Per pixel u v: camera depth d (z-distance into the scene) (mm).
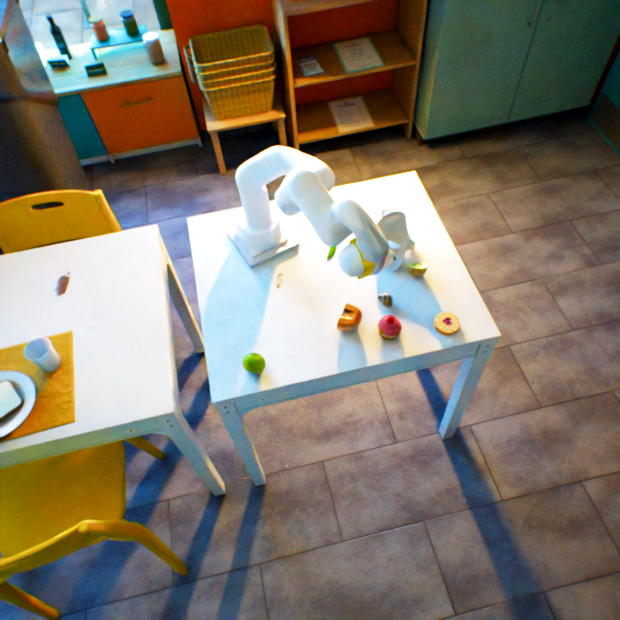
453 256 1586
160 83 2780
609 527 1829
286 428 2106
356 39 2853
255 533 1886
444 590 1749
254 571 1816
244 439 1602
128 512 1957
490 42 2553
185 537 1894
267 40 2623
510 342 2266
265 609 1749
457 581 1762
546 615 1693
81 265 1658
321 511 1915
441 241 1623
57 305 1573
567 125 3054
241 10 2646
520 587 1741
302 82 2663
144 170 3065
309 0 2388
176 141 3073
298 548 1849
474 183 2834
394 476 1971
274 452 2052
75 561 1872
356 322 1422
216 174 3007
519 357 2223
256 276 1590
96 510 1524
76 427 1343
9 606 1805
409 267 1522
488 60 2628
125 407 1367
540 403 2100
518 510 1877
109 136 2956
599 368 2171
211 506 1950
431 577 1773
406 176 1799
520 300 2386
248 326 1488
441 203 2765
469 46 2544
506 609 1708
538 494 1904
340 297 1526
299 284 1562
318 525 1888
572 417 2060
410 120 2979
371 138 3103
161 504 1966
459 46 2532
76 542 1255
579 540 1811
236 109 2752
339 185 2893
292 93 2681
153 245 1689
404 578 1776
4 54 1729
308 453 2042
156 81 2767
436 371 2209
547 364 2196
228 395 1368
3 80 1749
